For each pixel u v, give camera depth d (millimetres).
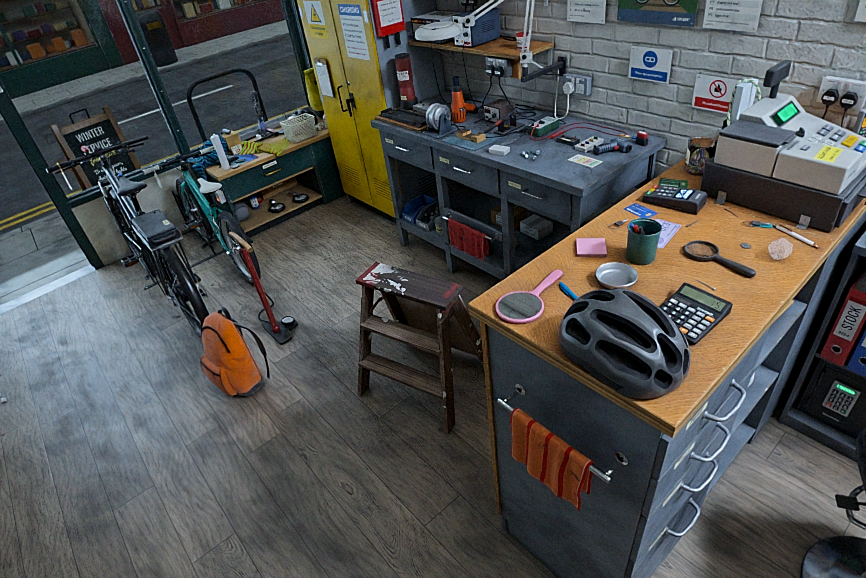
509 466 1622
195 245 3973
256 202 4107
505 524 1896
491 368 1405
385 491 2113
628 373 970
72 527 2139
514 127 2679
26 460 2463
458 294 2108
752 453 2030
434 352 2145
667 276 1275
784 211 1393
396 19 2894
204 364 2552
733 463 2008
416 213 3336
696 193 1494
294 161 3903
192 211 3866
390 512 2037
